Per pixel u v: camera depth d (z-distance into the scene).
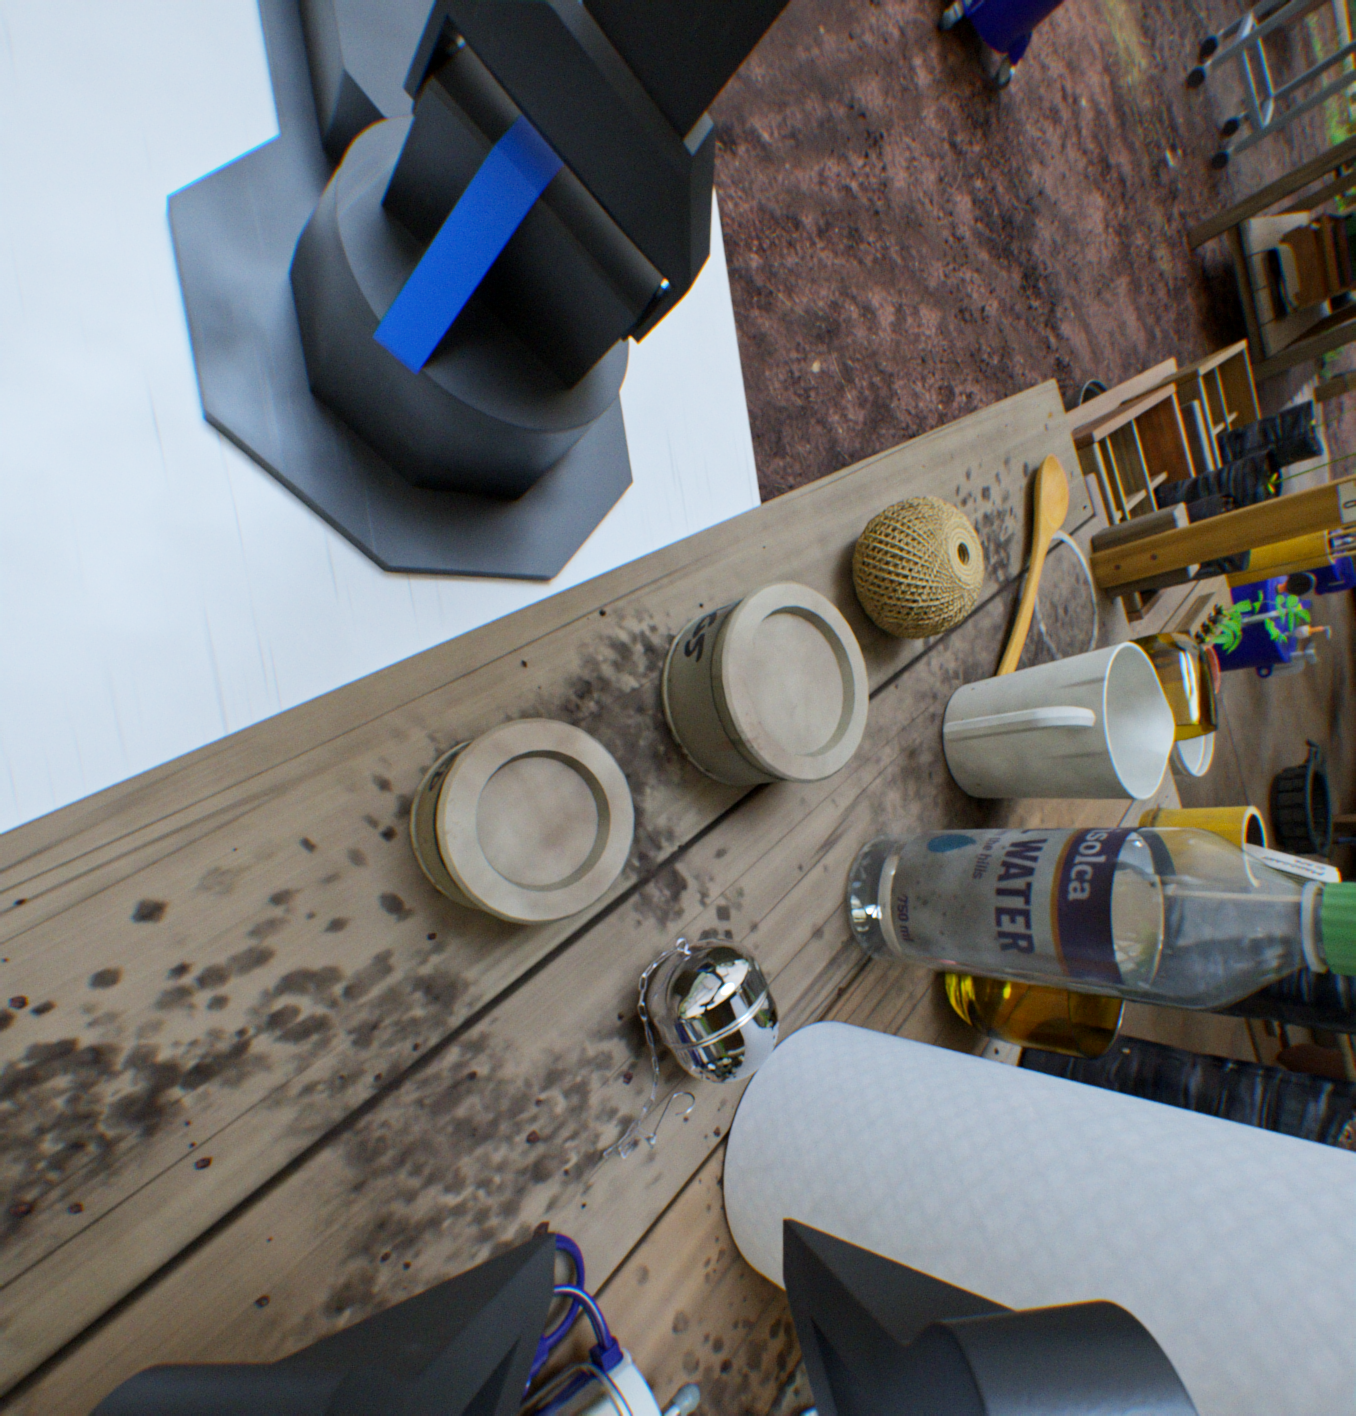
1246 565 0.795
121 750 0.270
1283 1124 0.385
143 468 0.279
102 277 0.275
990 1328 0.068
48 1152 0.185
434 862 0.234
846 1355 0.095
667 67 0.210
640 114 0.218
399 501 0.333
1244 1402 0.175
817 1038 0.348
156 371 0.284
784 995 0.359
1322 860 3.888
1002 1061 0.489
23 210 0.261
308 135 0.318
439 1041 0.248
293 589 0.310
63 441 0.264
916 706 0.449
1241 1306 0.184
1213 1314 0.186
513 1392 0.103
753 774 0.314
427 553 0.340
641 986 0.304
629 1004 0.300
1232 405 1.270
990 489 0.530
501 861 0.234
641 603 0.317
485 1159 0.256
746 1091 0.336
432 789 0.235
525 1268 0.109
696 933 0.325
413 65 0.225
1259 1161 0.212
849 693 0.335
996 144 1.892
